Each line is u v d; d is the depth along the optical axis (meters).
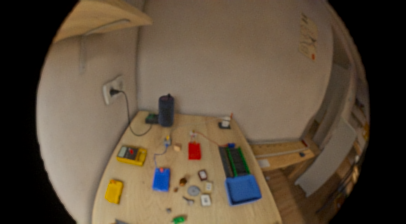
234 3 0.462
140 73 0.636
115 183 0.267
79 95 0.201
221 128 0.685
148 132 0.558
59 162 0.086
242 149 0.557
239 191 0.351
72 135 0.170
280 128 0.986
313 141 1.980
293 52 0.625
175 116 0.727
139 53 0.573
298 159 0.837
